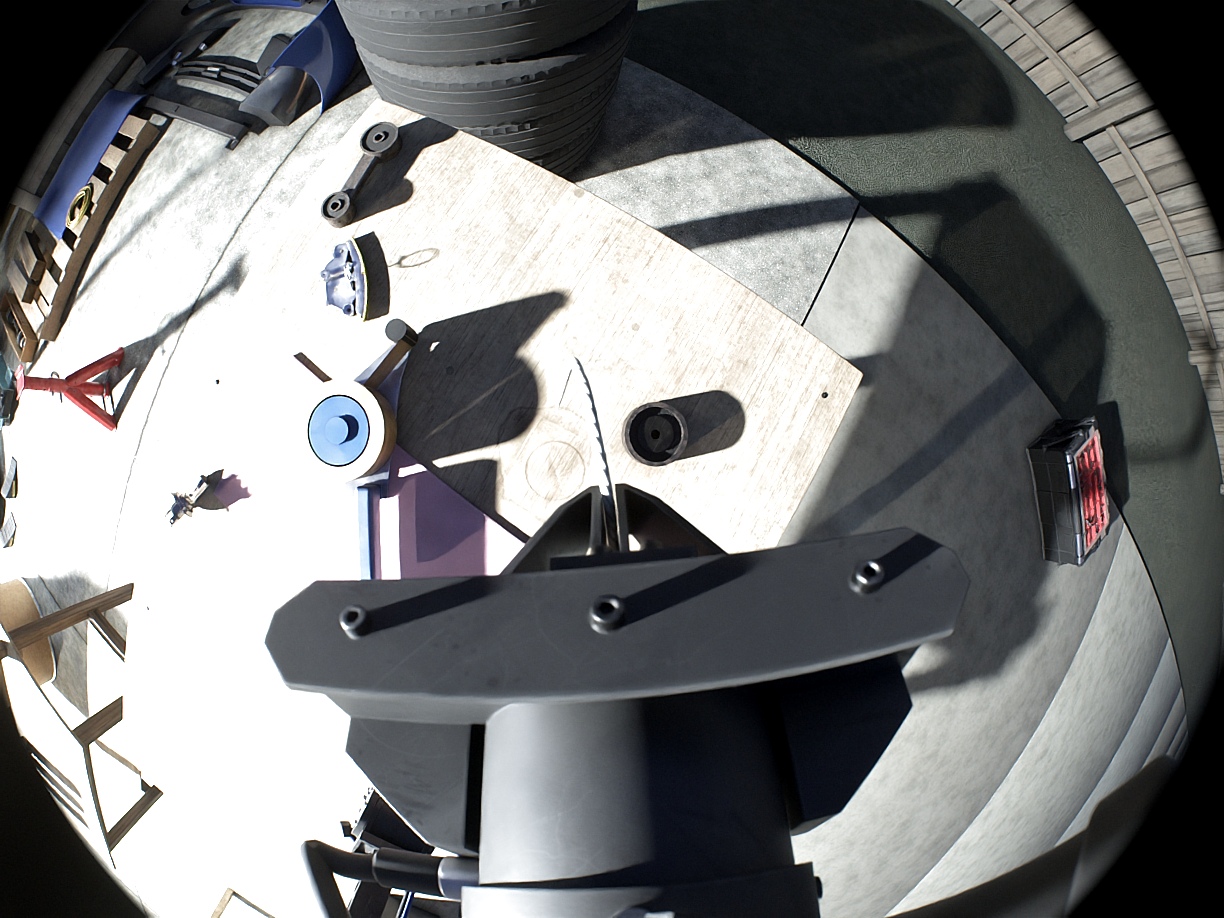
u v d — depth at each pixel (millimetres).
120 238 1152
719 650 64
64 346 1126
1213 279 1204
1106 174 1685
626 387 587
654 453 576
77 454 1163
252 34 1164
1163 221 1422
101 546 1192
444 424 566
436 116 865
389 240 550
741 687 82
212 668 535
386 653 66
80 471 1168
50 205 927
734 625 66
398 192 548
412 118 544
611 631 67
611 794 63
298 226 534
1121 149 1357
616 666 63
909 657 84
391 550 559
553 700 61
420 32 600
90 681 897
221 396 530
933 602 64
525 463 578
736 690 81
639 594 72
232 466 531
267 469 538
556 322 576
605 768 66
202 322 1235
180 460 524
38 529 1118
